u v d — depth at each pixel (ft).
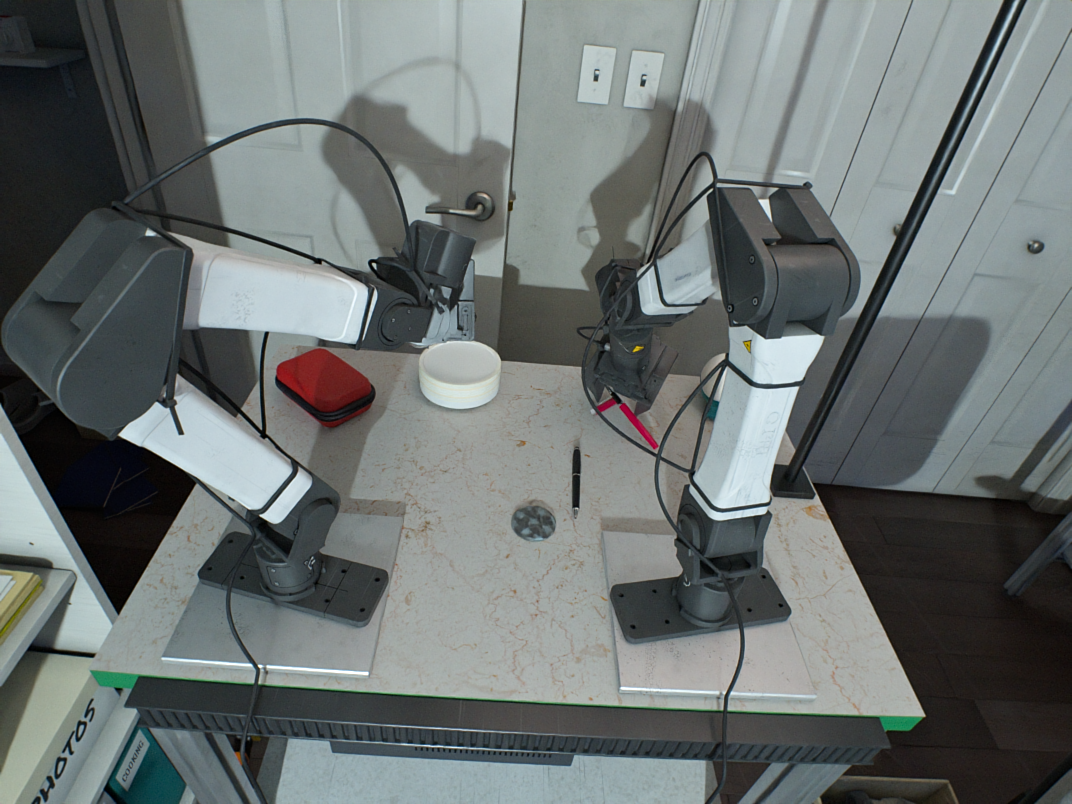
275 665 1.950
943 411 6.245
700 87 4.378
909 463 6.694
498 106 4.033
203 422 1.512
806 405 6.266
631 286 2.184
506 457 2.874
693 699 2.014
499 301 4.926
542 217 5.057
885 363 5.909
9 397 6.683
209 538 2.360
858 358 5.893
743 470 1.854
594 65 4.332
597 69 4.363
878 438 6.492
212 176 4.456
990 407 6.192
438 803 3.424
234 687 1.924
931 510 6.792
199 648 1.970
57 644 2.929
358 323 1.754
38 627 2.352
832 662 2.161
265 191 4.500
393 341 1.911
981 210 4.953
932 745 4.671
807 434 2.680
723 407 1.872
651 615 2.182
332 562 2.245
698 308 5.643
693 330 5.784
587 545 2.498
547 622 2.201
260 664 1.948
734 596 2.091
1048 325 5.576
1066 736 4.791
